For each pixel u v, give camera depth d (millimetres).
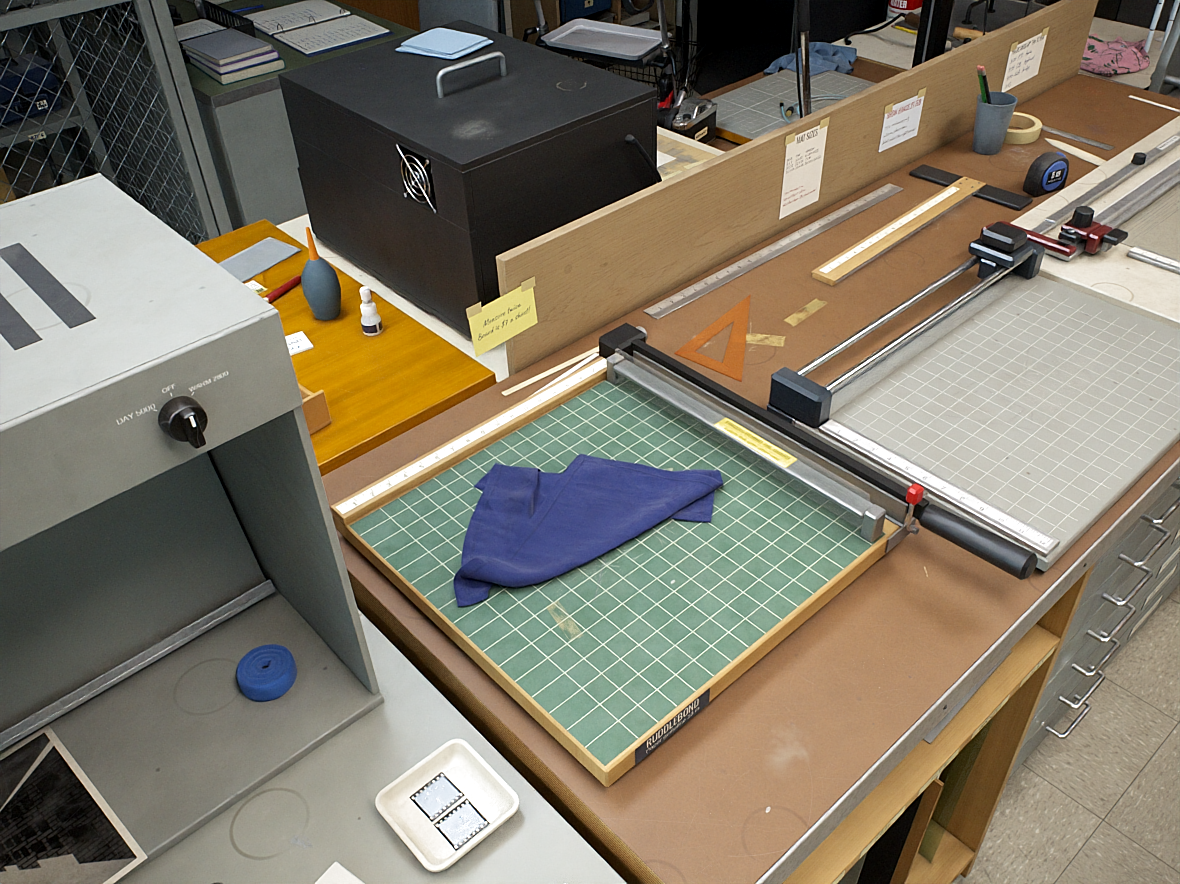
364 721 1005
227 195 3001
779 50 5013
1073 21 2119
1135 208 1677
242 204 2949
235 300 740
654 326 1530
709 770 949
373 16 3235
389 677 1045
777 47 5047
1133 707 2040
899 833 1399
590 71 1579
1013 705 1495
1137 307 1480
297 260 1726
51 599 990
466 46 1653
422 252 1528
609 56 3267
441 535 1145
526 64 1613
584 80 1551
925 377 1361
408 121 1451
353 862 892
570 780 946
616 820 914
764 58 4935
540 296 1415
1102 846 1819
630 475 1198
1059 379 1347
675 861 882
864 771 943
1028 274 1531
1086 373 1355
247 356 727
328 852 900
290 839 911
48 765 965
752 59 4930
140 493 1023
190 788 941
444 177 1381
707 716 995
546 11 4570
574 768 956
